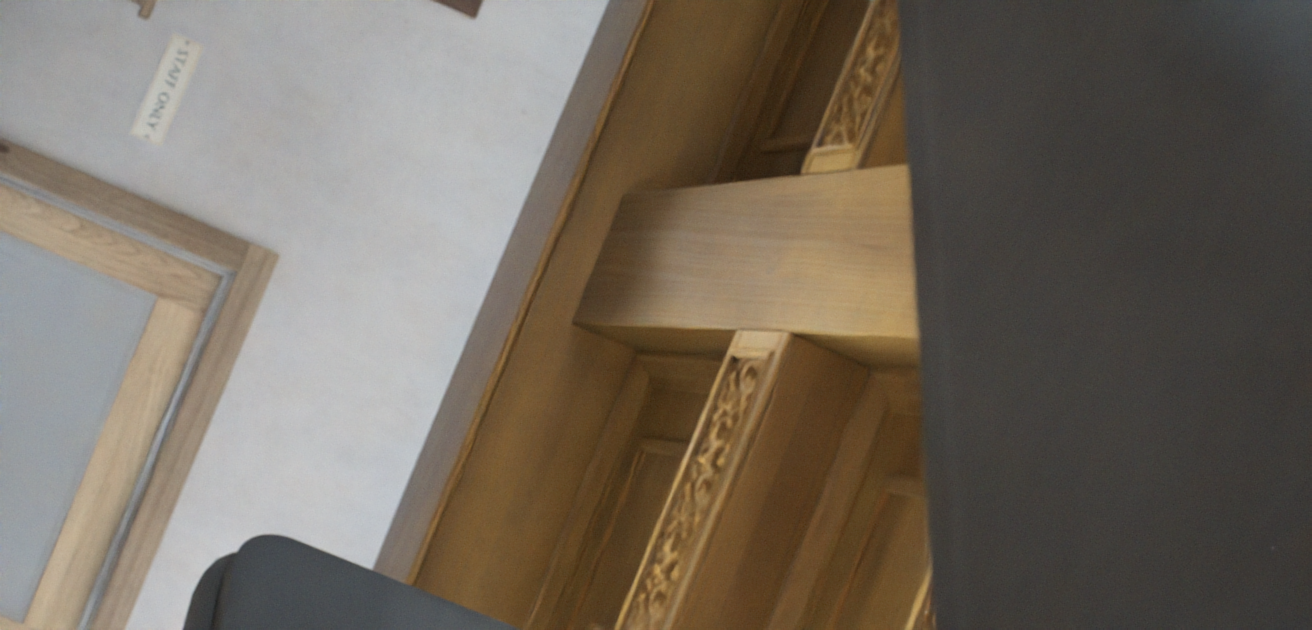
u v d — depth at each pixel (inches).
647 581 223.24
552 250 268.50
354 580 3.52
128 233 275.79
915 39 2.01
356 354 278.27
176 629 274.15
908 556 202.43
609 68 272.89
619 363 272.89
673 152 274.02
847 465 216.20
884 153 217.87
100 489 276.49
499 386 270.06
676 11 273.98
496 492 270.07
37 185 269.94
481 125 281.11
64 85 271.10
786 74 272.35
